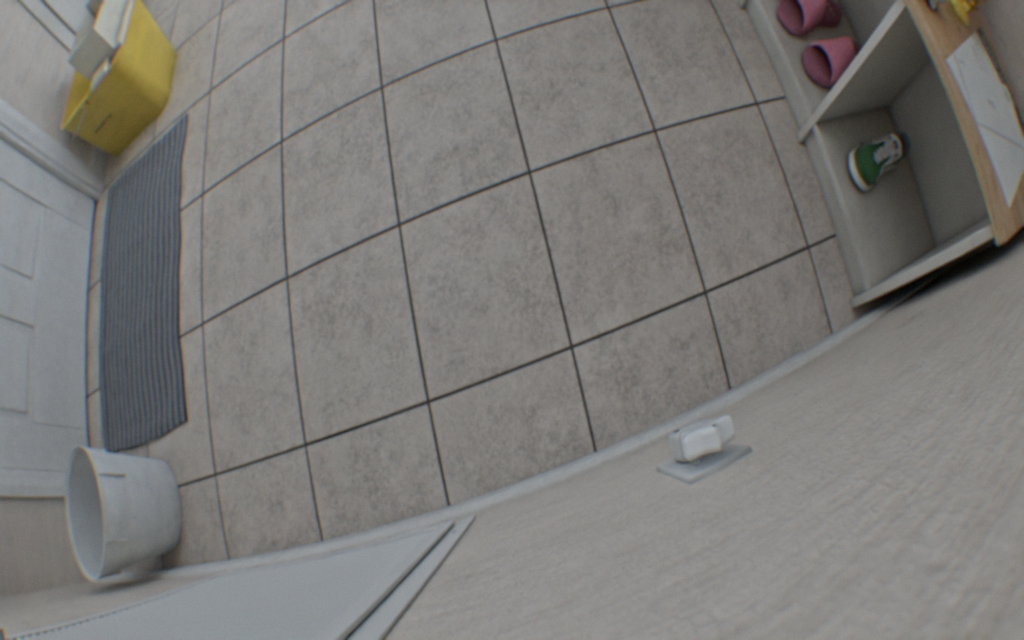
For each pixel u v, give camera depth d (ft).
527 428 2.488
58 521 1.920
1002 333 0.558
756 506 0.725
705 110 2.777
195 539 2.452
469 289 2.648
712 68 2.837
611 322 2.564
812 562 0.440
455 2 3.058
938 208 2.143
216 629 0.859
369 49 3.036
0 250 1.606
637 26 2.927
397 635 0.771
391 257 2.717
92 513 1.908
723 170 2.692
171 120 3.151
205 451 2.565
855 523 0.450
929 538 0.302
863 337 1.841
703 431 1.148
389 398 2.562
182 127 3.068
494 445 2.481
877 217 2.312
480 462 2.469
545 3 3.004
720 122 2.755
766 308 2.518
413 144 2.848
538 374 2.537
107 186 3.142
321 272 2.733
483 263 2.671
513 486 2.319
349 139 2.896
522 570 0.977
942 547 0.271
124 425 2.619
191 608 1.105
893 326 1.594
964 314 0.923
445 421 2.520
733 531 0.677
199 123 3.090
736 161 2.699
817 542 0.476
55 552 1.783
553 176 2.745
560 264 2.643
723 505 0.827
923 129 2.125
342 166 2.861
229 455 2.553
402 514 2.439
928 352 0.883
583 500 1.510
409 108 2.903
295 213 2.826
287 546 2.428
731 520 0.729
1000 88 1.149
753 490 0.814
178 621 0.940
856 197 2.345
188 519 2.481
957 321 0.920
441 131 2.851
